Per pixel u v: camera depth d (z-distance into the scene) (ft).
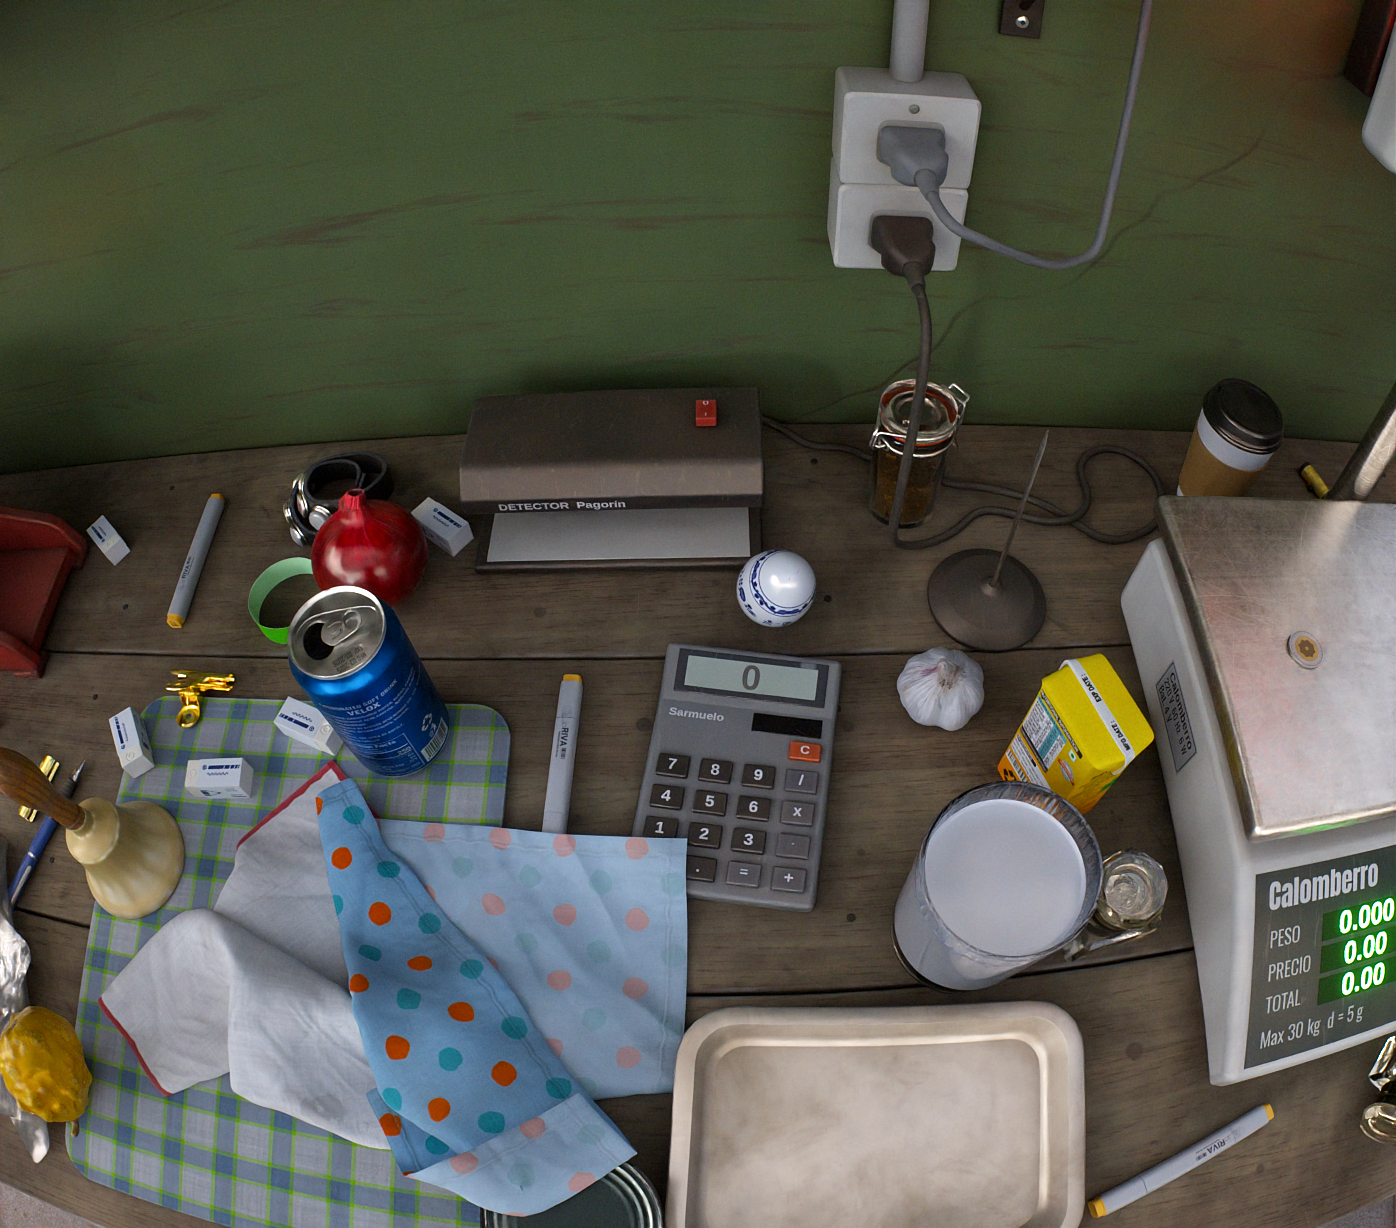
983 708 1.782
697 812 1.635
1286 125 1.451
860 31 1.420
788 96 1.542
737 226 1.795
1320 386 2.056
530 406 1.952
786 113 1.573
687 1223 1.184
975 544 2.022
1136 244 1.766
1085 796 1.500
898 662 1.852
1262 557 1.499
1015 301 1.927
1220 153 1.542
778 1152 1.298
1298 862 1.257
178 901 1.549
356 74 1.462
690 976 1.498
